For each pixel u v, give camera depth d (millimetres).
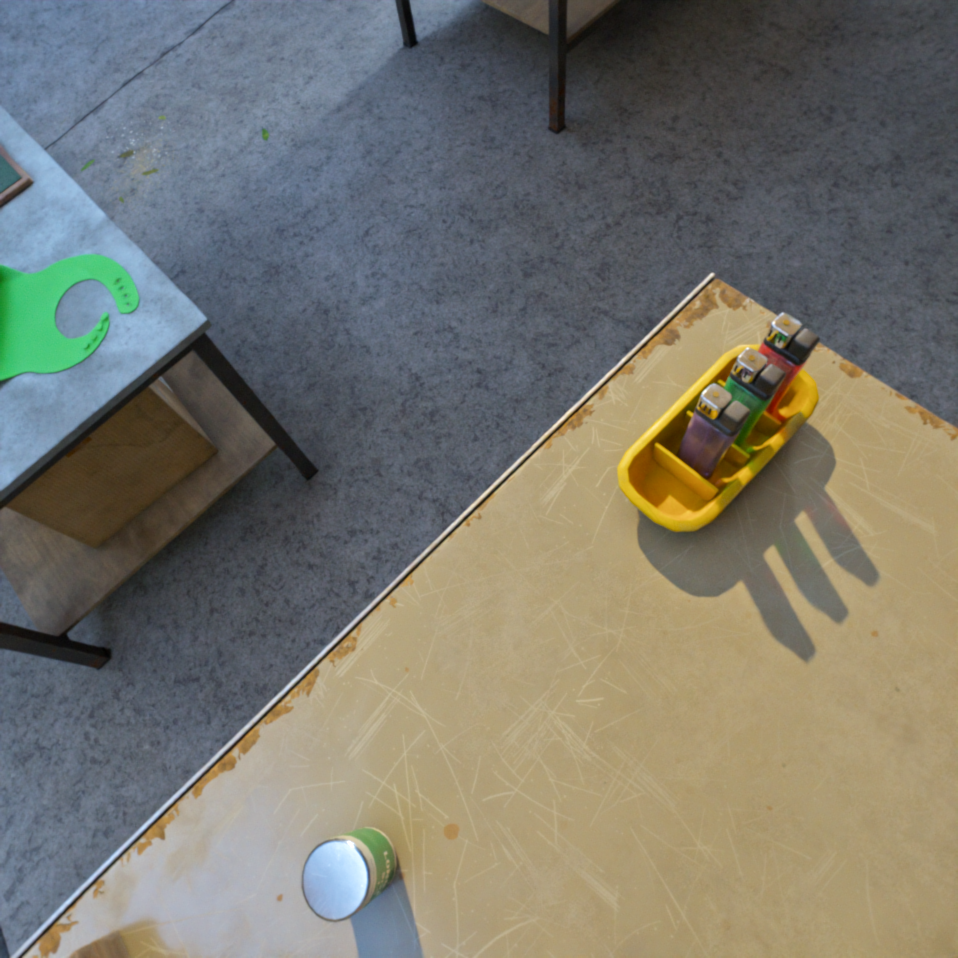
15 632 1126
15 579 1312
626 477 398
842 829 334
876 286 1420
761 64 1726
